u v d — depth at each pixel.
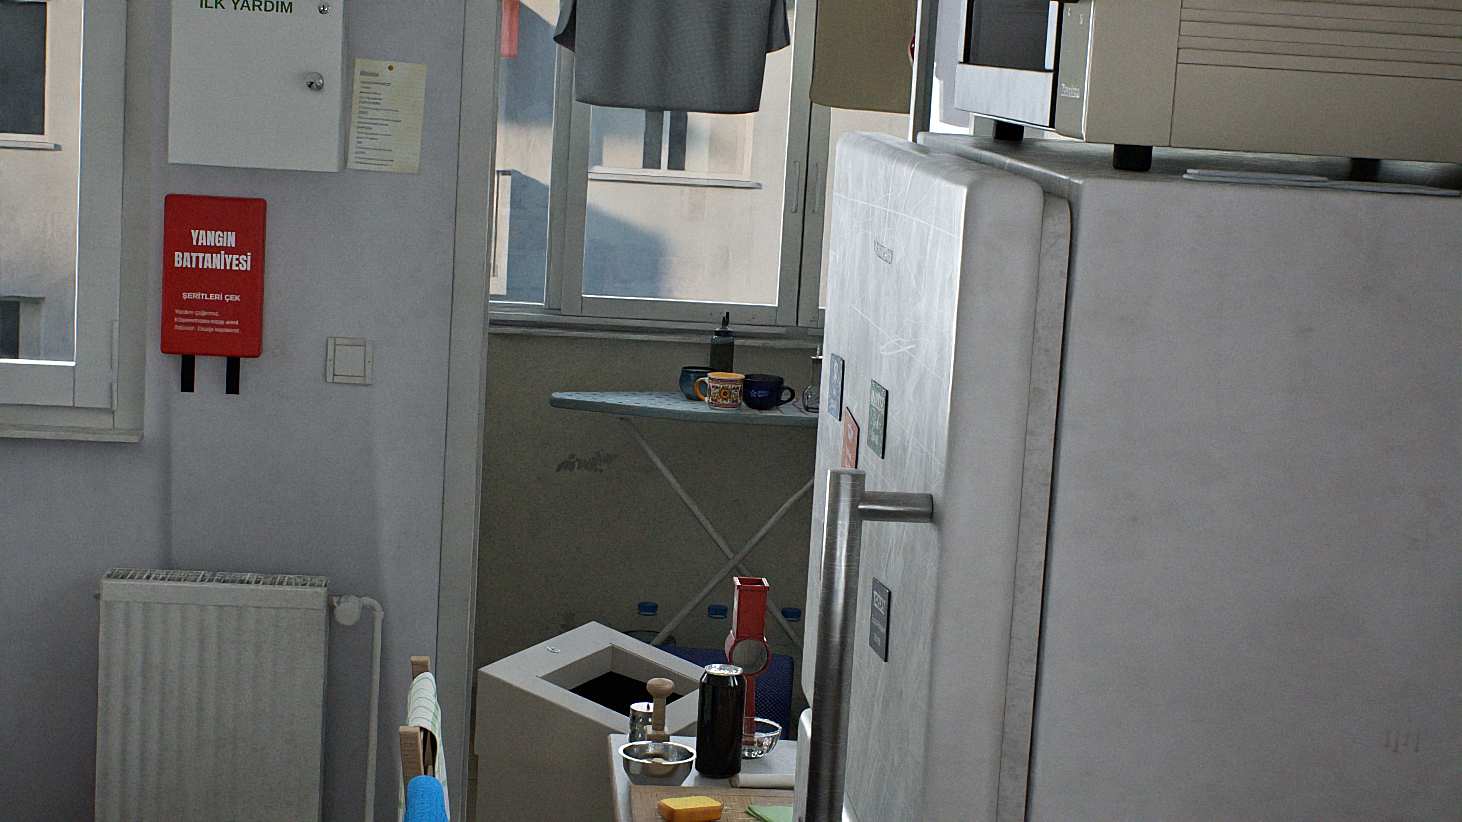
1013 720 1.471
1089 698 1.460
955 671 1.451
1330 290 1.436
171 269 4.623
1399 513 1.459
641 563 6.656
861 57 6.231
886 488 1.652
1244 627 1.461
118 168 4.639
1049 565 1.454
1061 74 1.597
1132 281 1.426
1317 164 1.828
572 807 3.896
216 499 4.734
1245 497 1.450
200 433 4.713
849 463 1.819
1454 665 1.475
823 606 1.480
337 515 4.757
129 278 4.690
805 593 6.704
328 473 4.744
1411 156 1.541
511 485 6.597
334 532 4.761
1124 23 1.515
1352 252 1.434
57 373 4.685
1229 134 1.530
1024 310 1.424
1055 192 1.485
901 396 1.609
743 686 3.591
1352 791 1.482
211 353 4.652
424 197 4.682
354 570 4.775
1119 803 1.471
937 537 1.454
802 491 6.387
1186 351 1.434
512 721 3.917
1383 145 1.538
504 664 3.981
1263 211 1.426
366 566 4.776
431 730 3.343
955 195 1.448
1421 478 1.457
